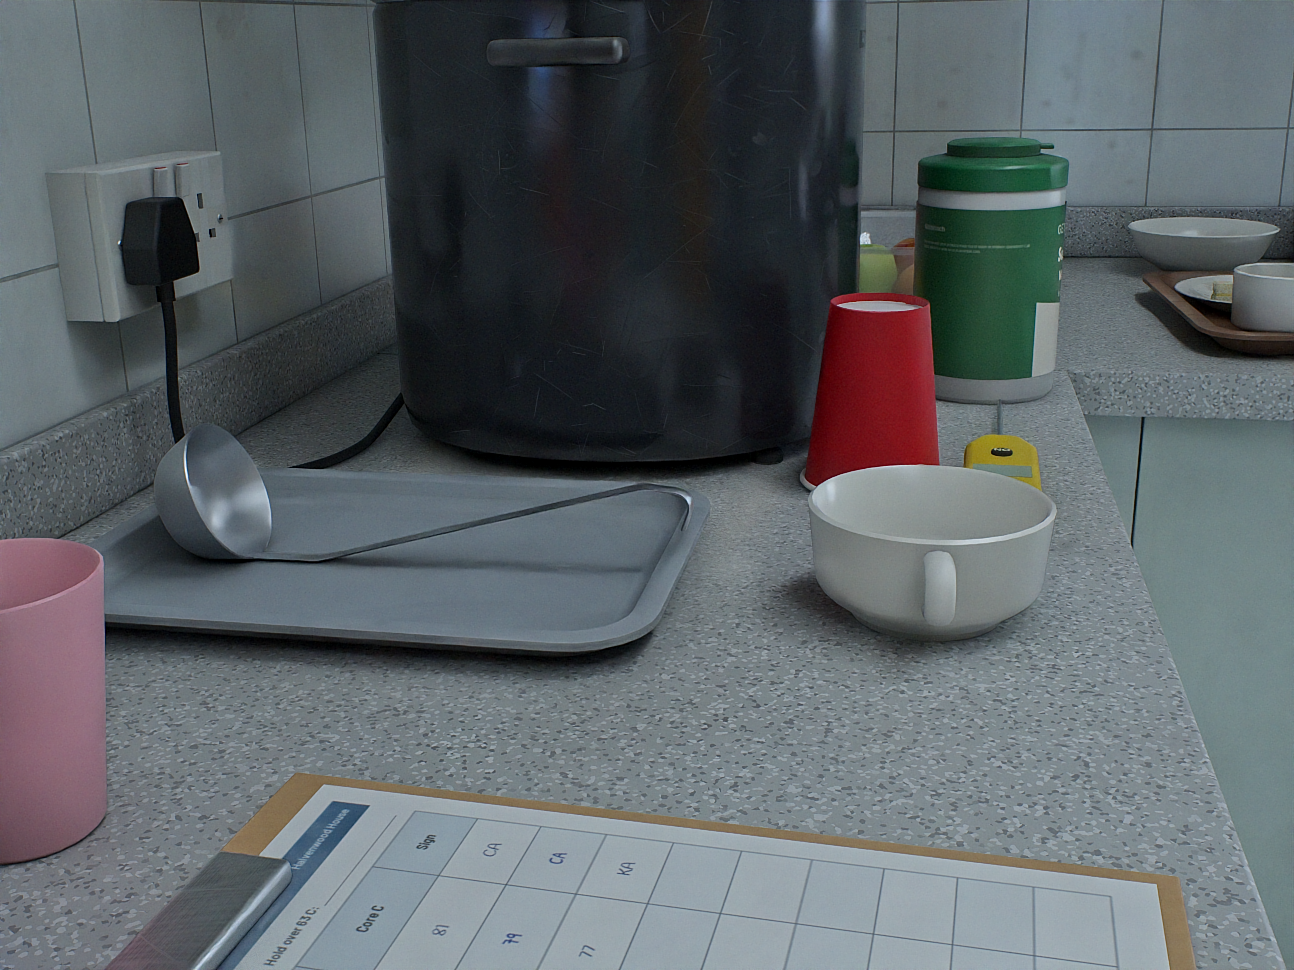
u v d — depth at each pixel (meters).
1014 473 0.823
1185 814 0.504
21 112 0.780
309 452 0.970
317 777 0.535
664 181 0.829
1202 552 1.202
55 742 0.480
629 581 0.718
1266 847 1.271
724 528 0.804
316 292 1.165
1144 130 1.654
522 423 0.889
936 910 0.444
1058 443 0.951
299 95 1.119
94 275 0.816
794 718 0.580
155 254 0.816
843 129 0.892
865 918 0.441
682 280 0.848
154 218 0.817
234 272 1.026
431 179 0.874
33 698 0.468
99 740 0.502
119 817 0.518
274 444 0.991
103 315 0.823
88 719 0.491
